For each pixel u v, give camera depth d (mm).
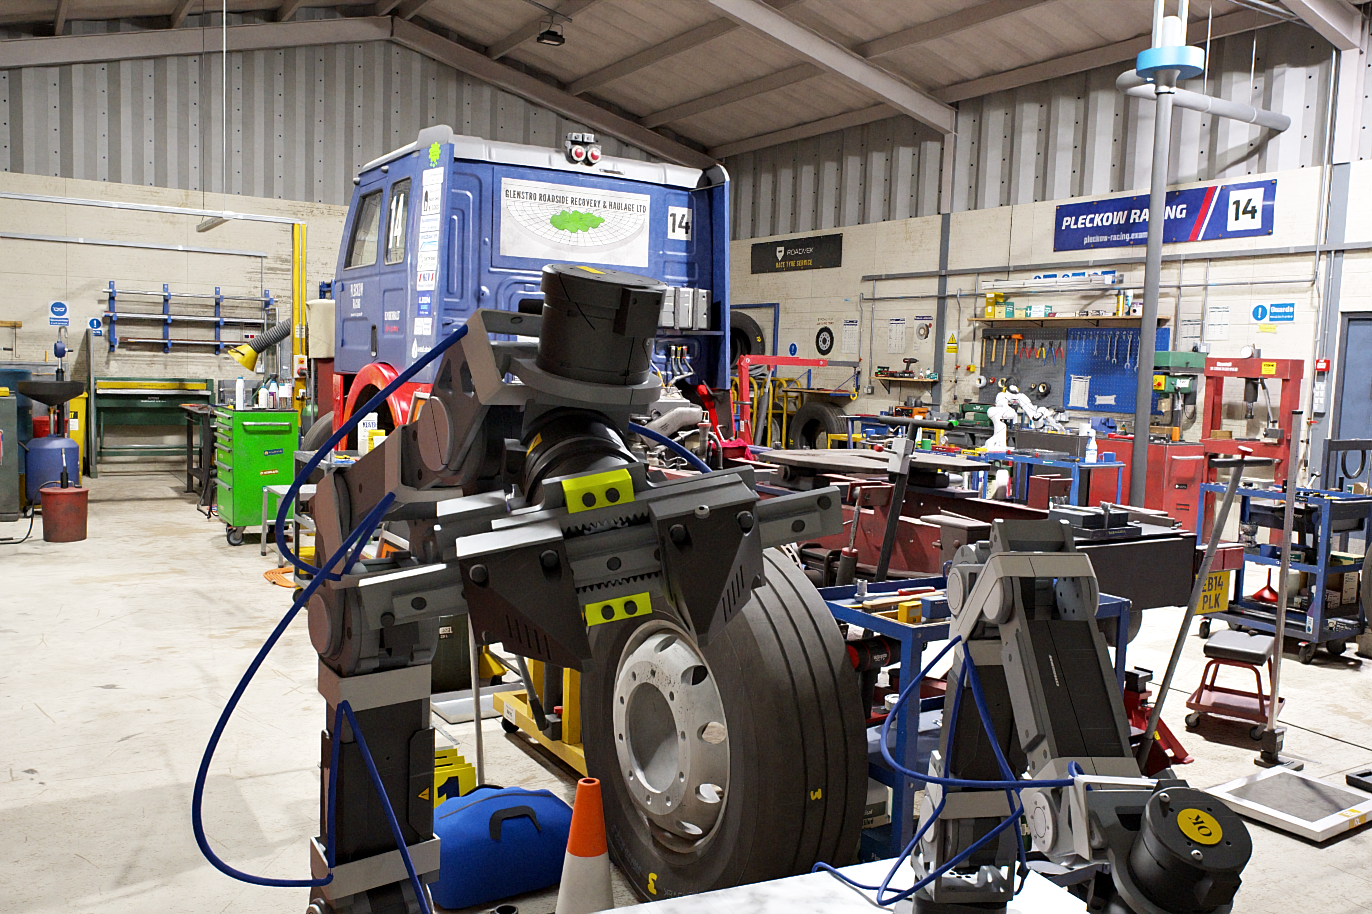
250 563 7693
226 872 654
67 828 3435
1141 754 3868
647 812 2959
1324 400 9072
